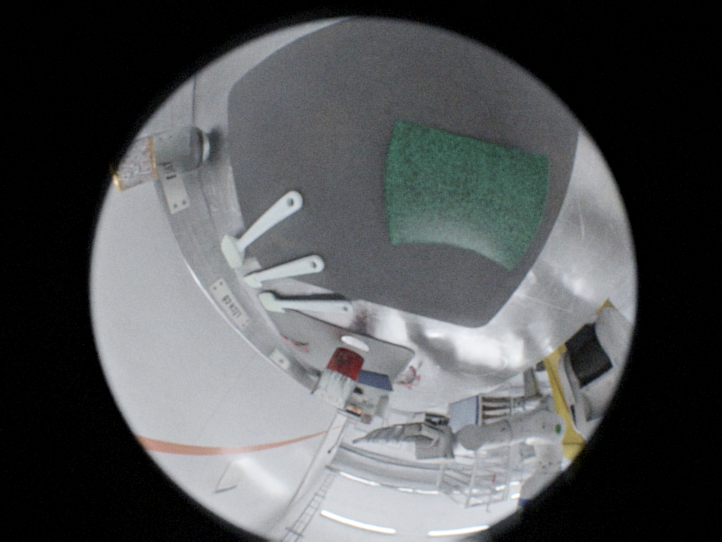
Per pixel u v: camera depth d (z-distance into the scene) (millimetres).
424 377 254
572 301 59
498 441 143
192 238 157
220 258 228
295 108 55
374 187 87
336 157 79
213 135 73
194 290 228
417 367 232
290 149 80
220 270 234
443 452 167
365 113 53
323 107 54
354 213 104
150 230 93
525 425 132
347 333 226
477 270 94
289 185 103
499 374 171
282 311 256
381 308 165
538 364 870
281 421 627
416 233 72
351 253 128
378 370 293
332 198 101
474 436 181
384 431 176
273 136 73
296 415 803
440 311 133
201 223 166
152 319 117
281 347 486
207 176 121
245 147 82
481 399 1327
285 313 275
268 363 535
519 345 120
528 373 1024
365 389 504
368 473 3105
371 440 158
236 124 63
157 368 108
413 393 356
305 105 53
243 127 66
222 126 65
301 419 882
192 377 203
